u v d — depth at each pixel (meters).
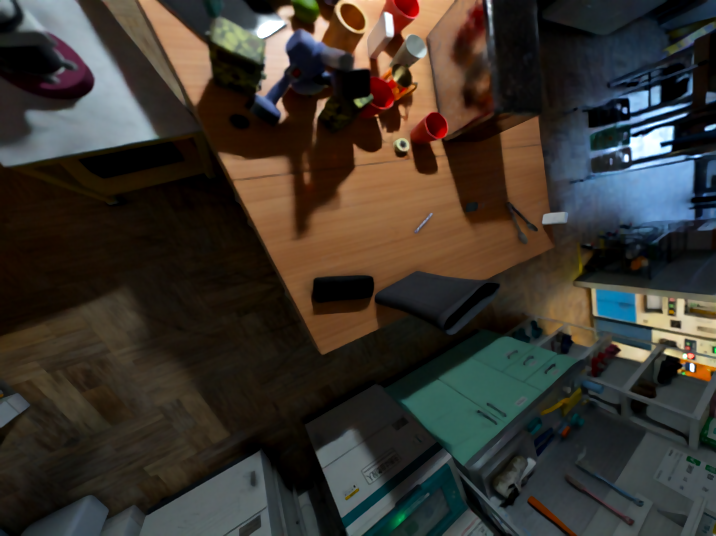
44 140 0.584
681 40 3.730
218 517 1.134
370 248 0.866
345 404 1.658
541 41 2.429
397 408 1.529
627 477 1.355
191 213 1.244
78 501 1.142
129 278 1.158
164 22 0.553
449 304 0.648
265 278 1.444
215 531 1.081
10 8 0.422
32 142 0.576
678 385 1.814
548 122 2.629
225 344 1.380
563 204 2.953
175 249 1.229
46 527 1.050
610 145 2.600
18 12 0.435
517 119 0.820
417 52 0.782
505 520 1.014
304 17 0.658
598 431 1.619
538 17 2.310
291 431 1.620
